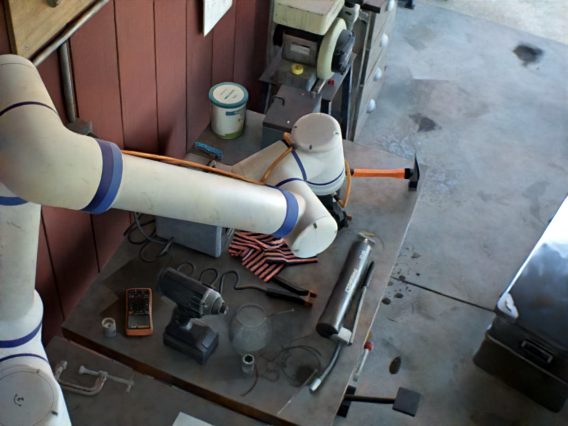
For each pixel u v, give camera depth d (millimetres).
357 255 1963
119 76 2033
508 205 3303
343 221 1681
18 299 1381
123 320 1863
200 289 1646
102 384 1713
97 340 1816
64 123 1829
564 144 3627
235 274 1975
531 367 2484
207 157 2309
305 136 1507
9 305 1379
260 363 1780
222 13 2534
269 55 3265
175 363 1775
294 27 2549
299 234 1385
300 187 1450
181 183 1213
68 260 2077
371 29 2999
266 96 2820
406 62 4097
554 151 3585
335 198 1619
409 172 2178
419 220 3227
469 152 3562
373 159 2321
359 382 2635
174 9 2228
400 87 3926
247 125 2424
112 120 2073
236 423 1660
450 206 3293
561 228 2728
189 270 1986
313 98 2285
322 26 2501
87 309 1883
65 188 1063
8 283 1341
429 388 2614
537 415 2517
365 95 3320
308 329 1855
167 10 2184
